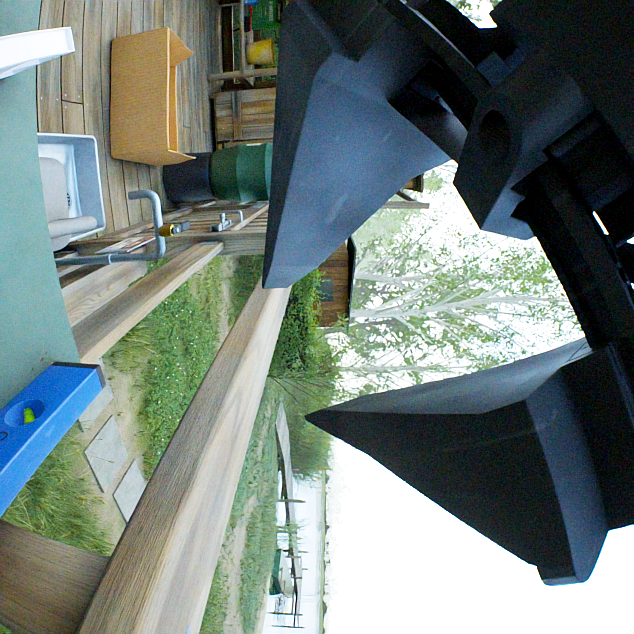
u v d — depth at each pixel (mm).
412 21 52
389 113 73
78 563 148
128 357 2538
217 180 2066
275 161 86
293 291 6516
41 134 785
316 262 116
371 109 70
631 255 60
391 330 22994
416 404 61
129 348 2567
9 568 130
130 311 583
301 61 61
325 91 62
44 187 550
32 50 160
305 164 78
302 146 73
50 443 207
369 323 20342
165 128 1447
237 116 2863
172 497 194
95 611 116
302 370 6684
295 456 13032
